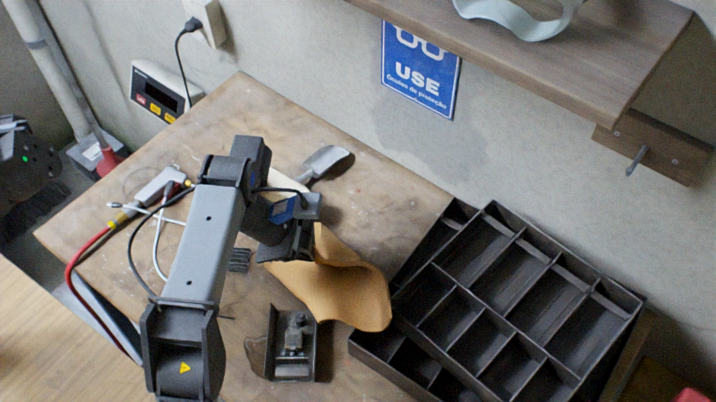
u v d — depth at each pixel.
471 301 1.019
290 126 1.355
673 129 0.826
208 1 1.309
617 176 0.948
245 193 0.859
